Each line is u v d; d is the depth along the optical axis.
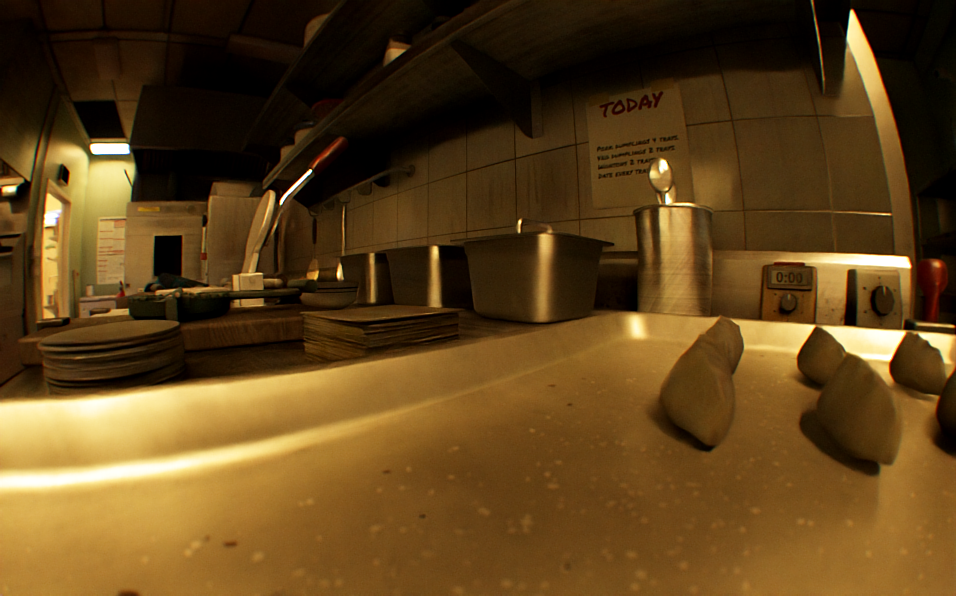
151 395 0.073
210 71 2.284
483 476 0.090
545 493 0.081
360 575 0.051
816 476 0.060
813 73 0.302
